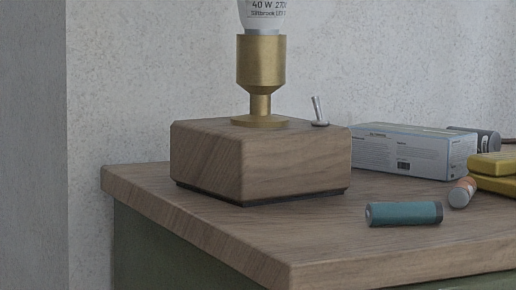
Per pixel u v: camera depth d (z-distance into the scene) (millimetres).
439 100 991
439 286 559
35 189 926
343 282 532
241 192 645
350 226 603
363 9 933
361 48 939
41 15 872
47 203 887
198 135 683
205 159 677
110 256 849
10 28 986
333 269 527
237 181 645
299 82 912
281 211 642
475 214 643
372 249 548
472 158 720
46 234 897
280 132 661
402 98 970
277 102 904
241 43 686
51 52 847
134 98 838
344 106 939
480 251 574
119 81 830
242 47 685
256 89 689
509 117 1038
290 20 898
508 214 645
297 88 912
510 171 705
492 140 862
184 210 645
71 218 828
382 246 555
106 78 824
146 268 751
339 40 926
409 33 962
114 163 838
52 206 872
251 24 683
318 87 923
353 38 933
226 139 653
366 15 936
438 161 758
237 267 573
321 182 682
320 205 663
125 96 834
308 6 905
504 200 690
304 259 525
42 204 904
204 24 859
